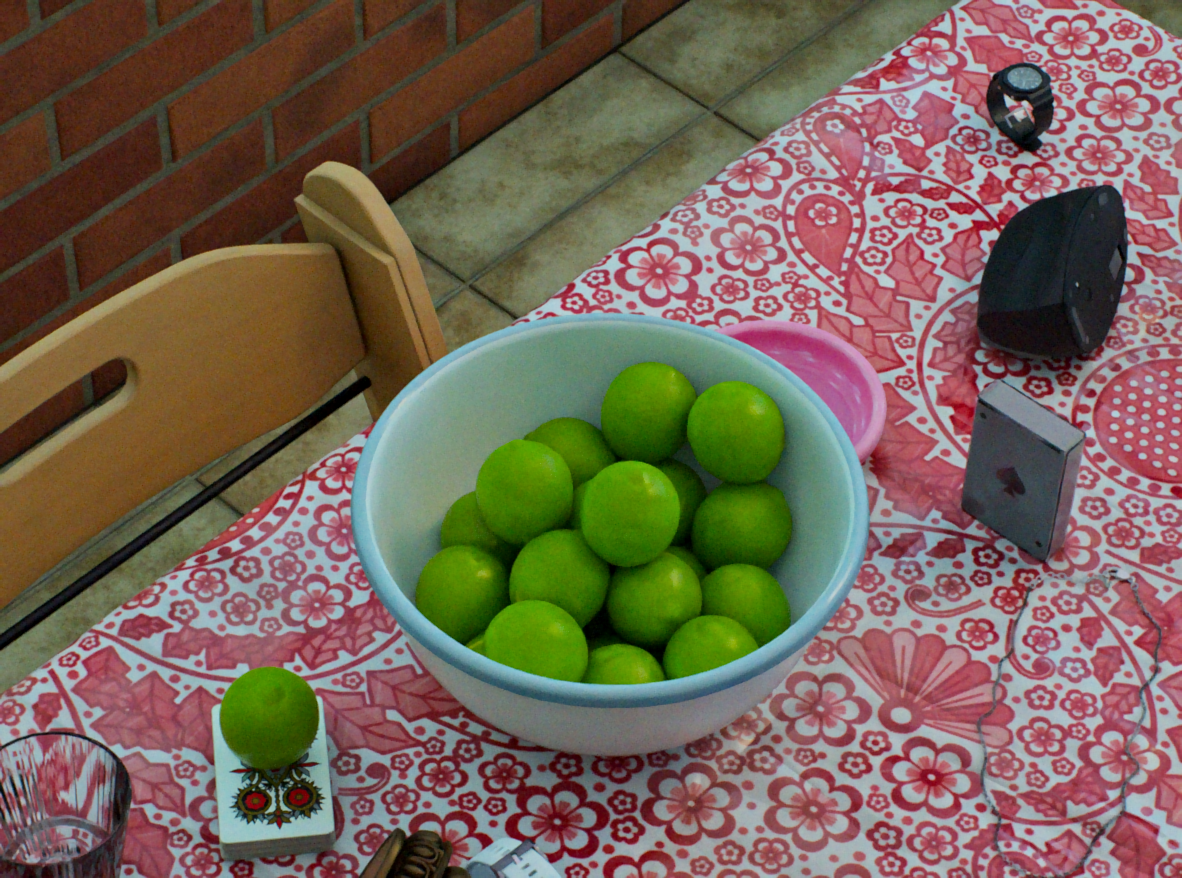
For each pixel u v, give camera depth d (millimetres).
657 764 1662
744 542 1670
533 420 1730
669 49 3180
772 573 1708
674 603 1624
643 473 1608
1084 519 1781
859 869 1621
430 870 1505
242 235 2876
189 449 1908
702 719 1582
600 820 1638
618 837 1631
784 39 3194
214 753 1643
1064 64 2036
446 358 1677
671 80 3149
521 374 1710
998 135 1989
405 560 1679
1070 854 1630
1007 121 1979
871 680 1702
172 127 2718
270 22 2740
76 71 2585
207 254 1872
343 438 2824
